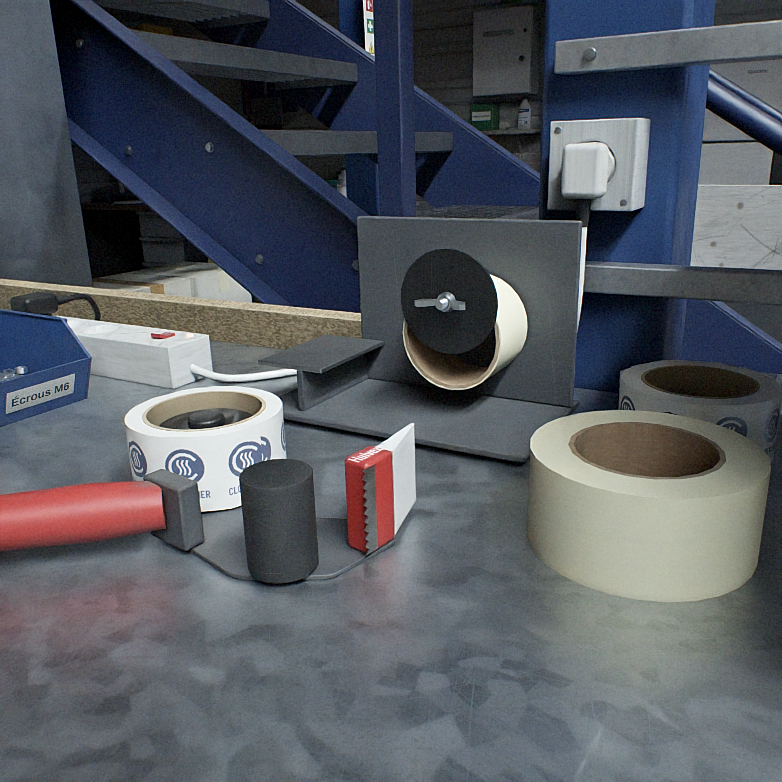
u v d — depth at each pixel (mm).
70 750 282
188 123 1285
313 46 2091
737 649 328
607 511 359
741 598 365
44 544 402
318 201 1199
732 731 283
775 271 579
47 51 1217
